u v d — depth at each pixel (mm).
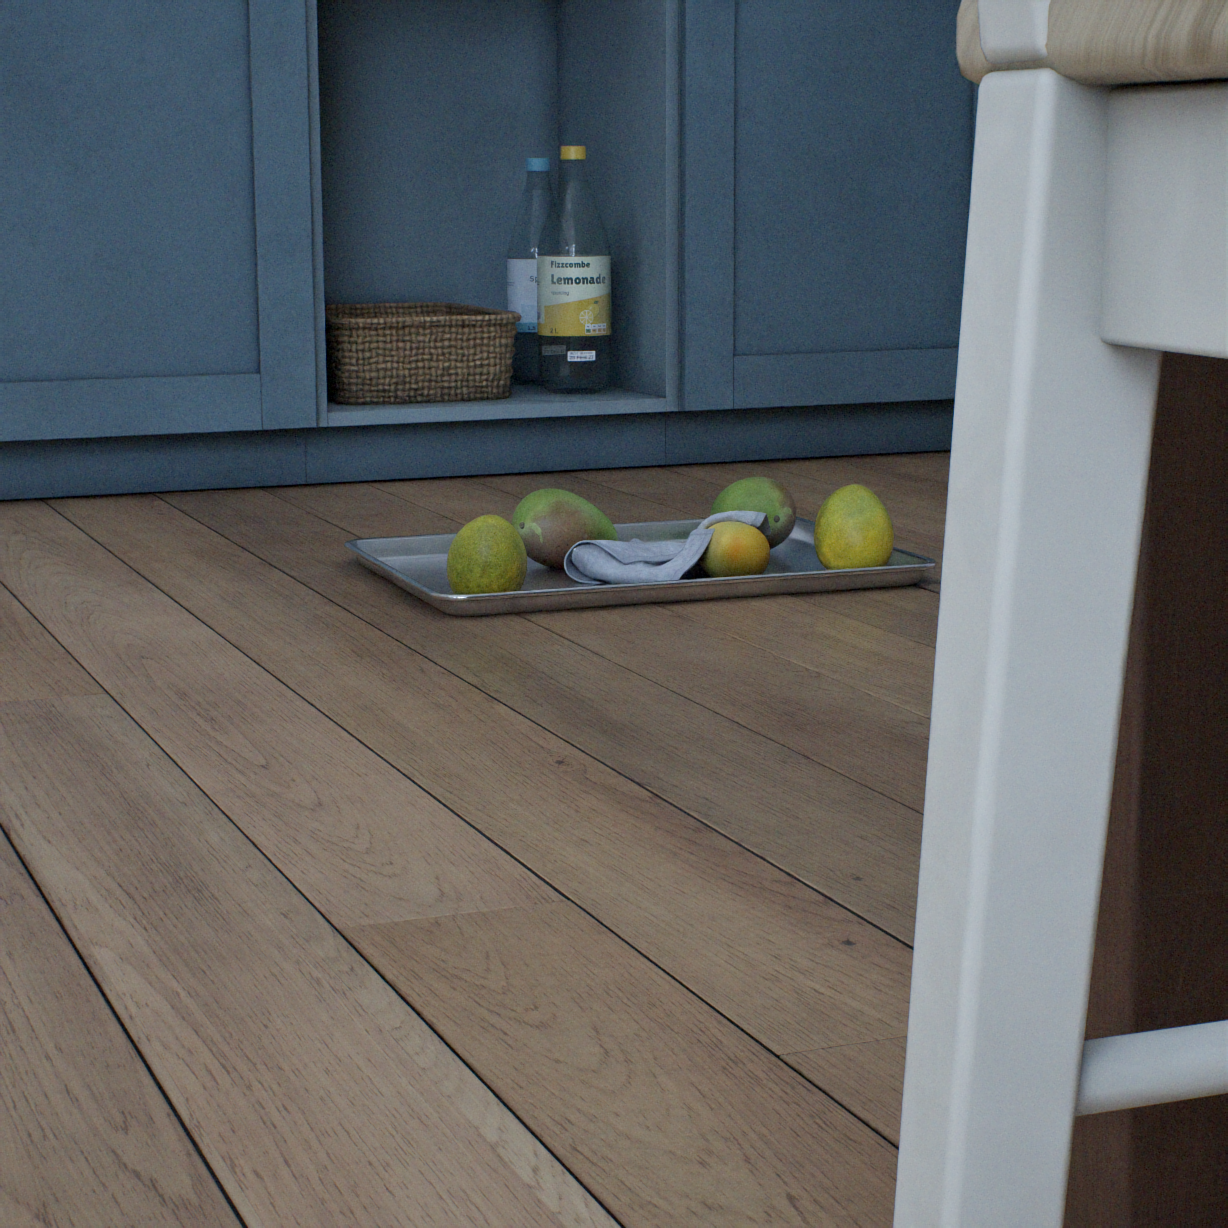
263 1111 1101
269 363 3099
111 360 3035
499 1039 1190
